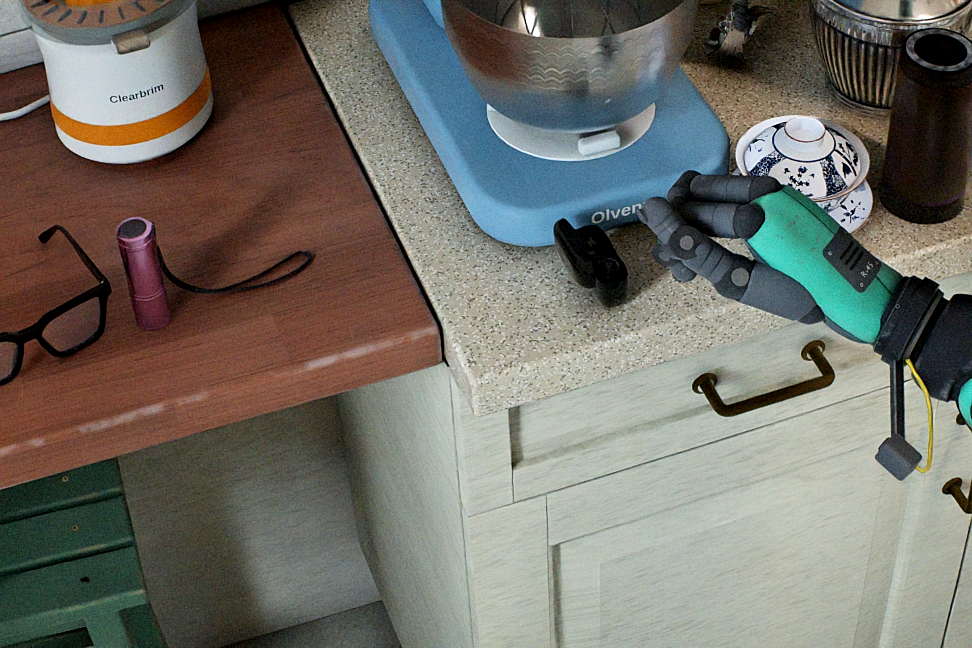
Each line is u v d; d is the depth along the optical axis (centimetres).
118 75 145.8
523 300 139.9
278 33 165.3
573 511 154.6
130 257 134.0
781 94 156.1
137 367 136.6
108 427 133.2
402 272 142.6
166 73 147.9
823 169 139.0
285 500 215.0
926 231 143.5
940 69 134.7
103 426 133.0
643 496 156.5
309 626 230.6
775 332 149.6
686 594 168.7
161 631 205.3
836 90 154.6
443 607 175.2
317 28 165.5
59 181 152.2
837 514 168.7
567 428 148.6
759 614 175.3
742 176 128.5
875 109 152.8
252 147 154.0
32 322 140.5
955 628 190.7
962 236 142.9
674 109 148.1
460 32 136.8
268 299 141.1
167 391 134.8
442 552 166.8
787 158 139.5
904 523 174.8
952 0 145.0
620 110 139.2
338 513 219.6
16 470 132.8
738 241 143.5
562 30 151.1
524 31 150.6
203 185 150.9
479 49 135.9
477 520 151.1
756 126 144.7
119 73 145.6
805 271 125.5
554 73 134.3
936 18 144.0
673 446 153.5
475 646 164.6
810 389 148.2
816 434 159.3
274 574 223.0
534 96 136.8
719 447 155.7
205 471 207.3
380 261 143.5
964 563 182.5
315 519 218.9
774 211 125.6
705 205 127.4
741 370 151.3
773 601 174.6
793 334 150.6
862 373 155.9
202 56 152.6
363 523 214.7
